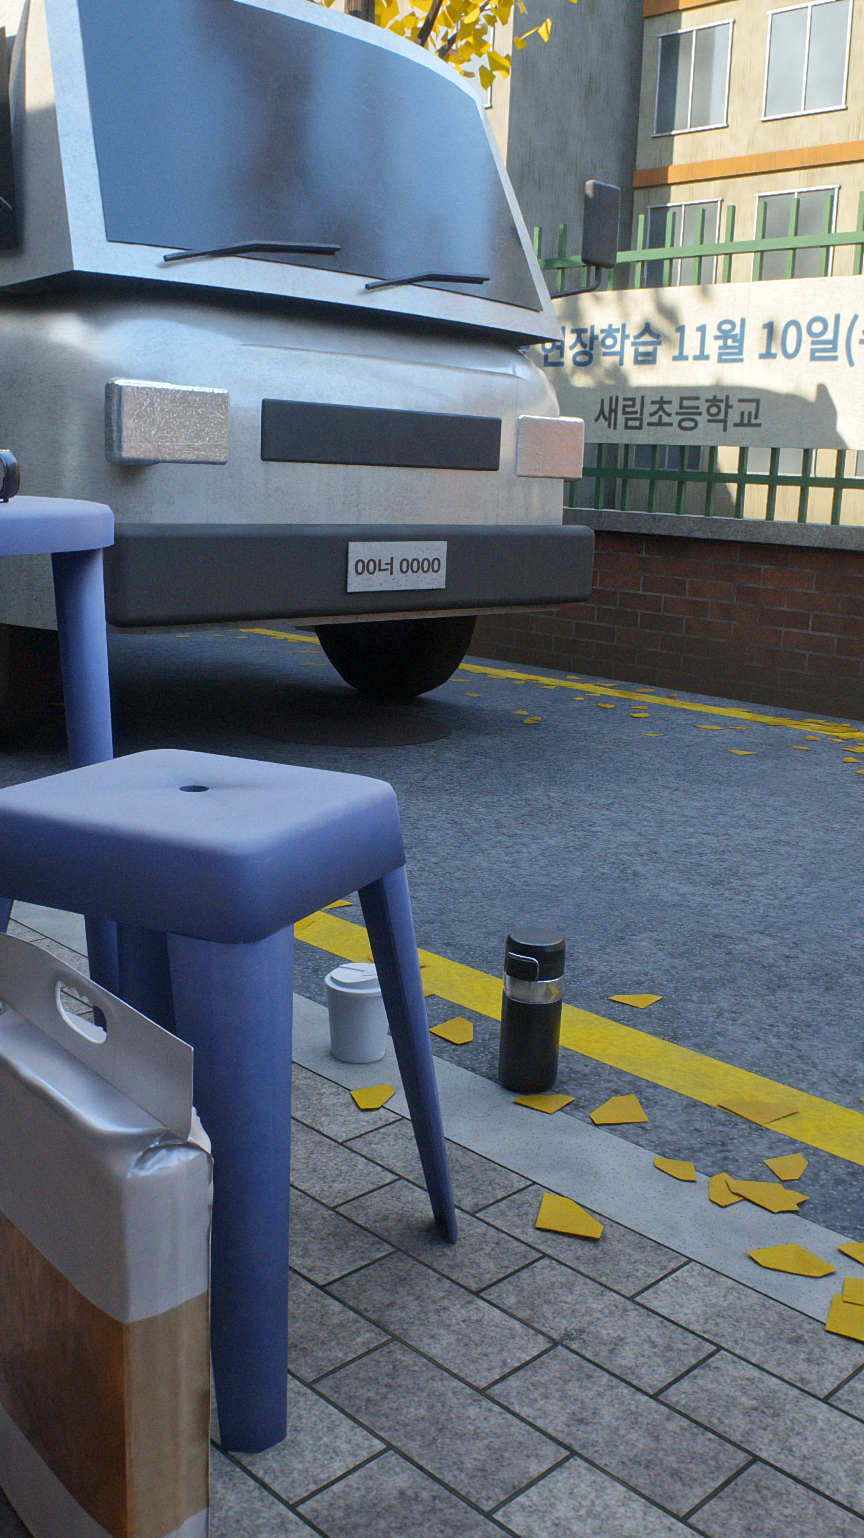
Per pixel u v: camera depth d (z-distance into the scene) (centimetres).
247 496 313.7
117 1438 81.8
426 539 350.2
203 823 107.4
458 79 387.6
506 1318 122.7
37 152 298.1
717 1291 128.0
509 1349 118.2
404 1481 101.7
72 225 289.6
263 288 315.7
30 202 299.5
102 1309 80.8
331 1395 111.2
